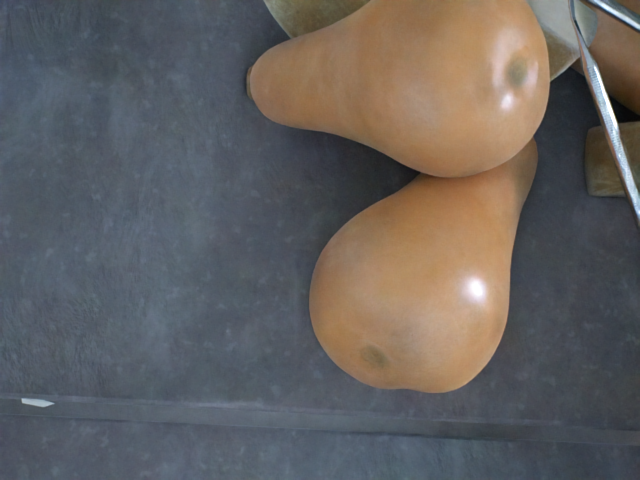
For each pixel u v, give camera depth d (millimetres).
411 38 356
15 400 405
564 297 432
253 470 402
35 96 444
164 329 416
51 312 415
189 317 419
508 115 364
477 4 356
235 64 456
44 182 432
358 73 371
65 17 457
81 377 408
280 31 463
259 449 404
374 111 369
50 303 416
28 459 397
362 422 412
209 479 399
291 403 411
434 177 397
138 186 435
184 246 428
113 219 429
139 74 451
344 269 367
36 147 437
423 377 373
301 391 412
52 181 433
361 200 440
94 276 421
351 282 365
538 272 435
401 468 406
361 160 446
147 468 399
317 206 438
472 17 354
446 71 353
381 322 361
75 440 401
